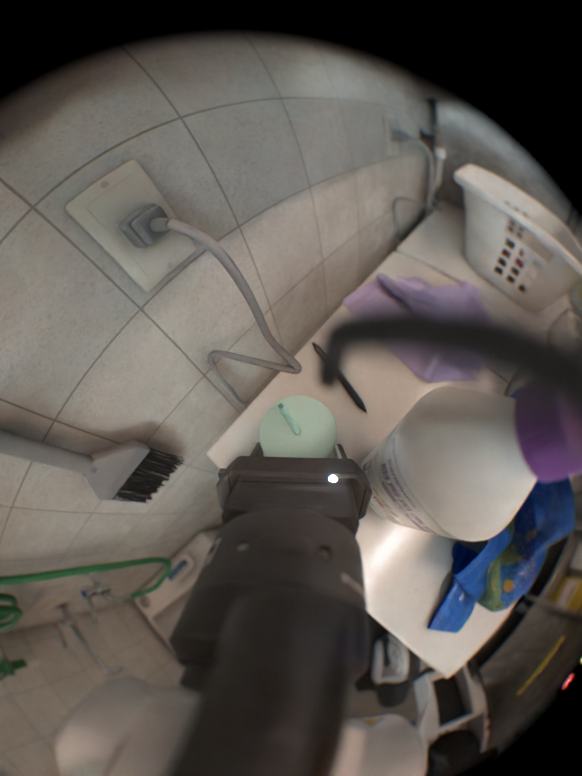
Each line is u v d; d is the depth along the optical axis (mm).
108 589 459
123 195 108
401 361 291
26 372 163
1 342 128
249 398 477
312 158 150
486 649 414
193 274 217
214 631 62
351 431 299
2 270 92
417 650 176
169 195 133
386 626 210
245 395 459
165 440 381
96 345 202
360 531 263
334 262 346
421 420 99
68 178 71
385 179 221
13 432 167
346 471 157
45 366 175
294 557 83
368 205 268
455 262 272
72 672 405
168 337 257
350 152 149
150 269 178
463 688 130
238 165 134
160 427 352
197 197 148
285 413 184
